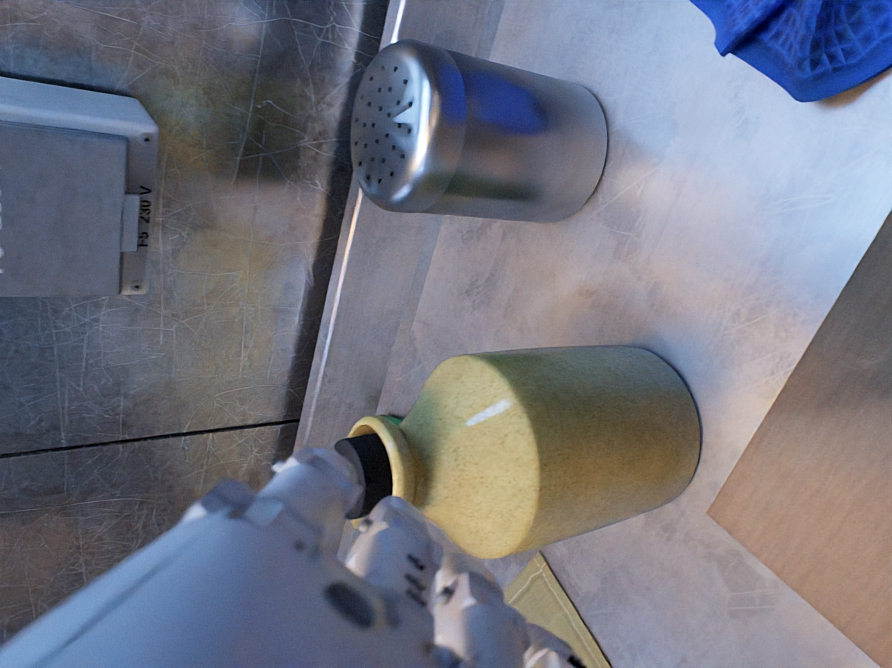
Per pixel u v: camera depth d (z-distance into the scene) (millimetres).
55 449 404
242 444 476
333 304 416
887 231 208
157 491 458
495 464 218
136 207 285
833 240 225
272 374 456
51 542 435
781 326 241
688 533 277
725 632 264
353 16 357
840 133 222
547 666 117
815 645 235
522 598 364
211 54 331
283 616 50
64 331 366
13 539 418
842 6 211
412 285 438
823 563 228
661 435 252
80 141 260
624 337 300
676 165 274
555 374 239
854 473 218
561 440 222
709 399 266
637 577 300
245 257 399
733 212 254
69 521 433
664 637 289
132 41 310
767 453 242
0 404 368
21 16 284
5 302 342
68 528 436
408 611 87
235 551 57
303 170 389
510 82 273
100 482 430
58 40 295
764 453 243
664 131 279
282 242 407
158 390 416
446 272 414
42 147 255
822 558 228
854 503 219
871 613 216
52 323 360
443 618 118
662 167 280
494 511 221
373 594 73
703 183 264
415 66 251
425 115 248
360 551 116
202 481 474
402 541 113
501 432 219
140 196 284
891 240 207
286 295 428
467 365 240
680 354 276
